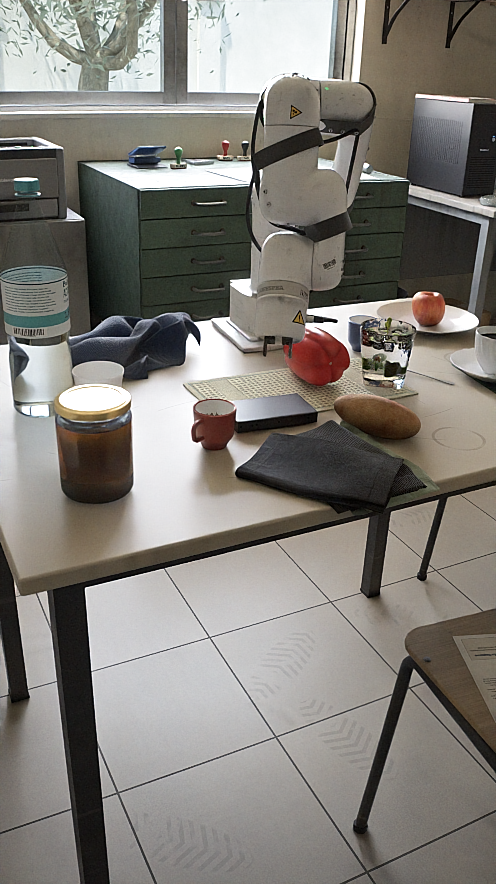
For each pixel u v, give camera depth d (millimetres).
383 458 987
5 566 1474
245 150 3034
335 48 3223
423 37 3310
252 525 876
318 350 1191
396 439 1076
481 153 3069
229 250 2547
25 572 781
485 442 1086
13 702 1615
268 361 1340
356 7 3186
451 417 1158
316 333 1217
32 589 780
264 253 1144
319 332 1220
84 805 999
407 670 1172
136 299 2533
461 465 1021
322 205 1095
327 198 1093
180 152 2761
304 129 1073
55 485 938
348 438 1054
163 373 1274
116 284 2713
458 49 3409
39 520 868
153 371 1280
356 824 1365
